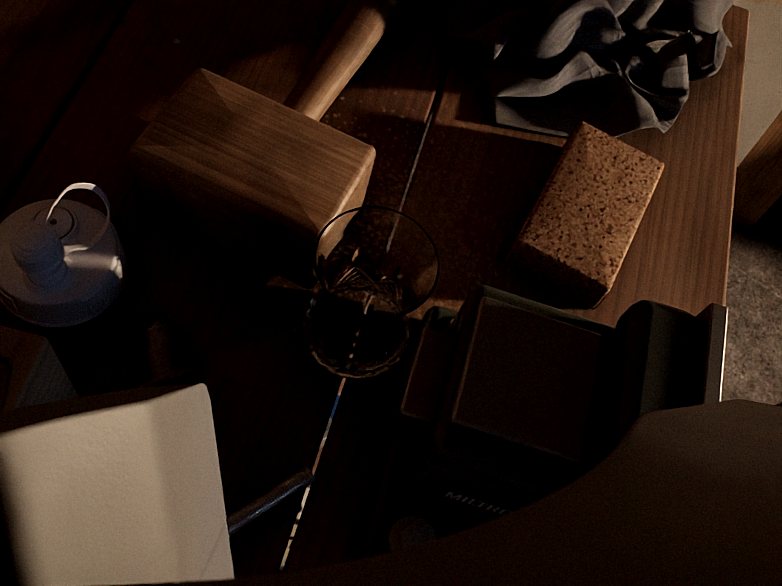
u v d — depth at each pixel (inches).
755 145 61.58
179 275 17.95
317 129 17.60
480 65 21.83
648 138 22.03
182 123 16.98
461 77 21.92
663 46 22.08
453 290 18.91
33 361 13.03
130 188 18.73
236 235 17.27
